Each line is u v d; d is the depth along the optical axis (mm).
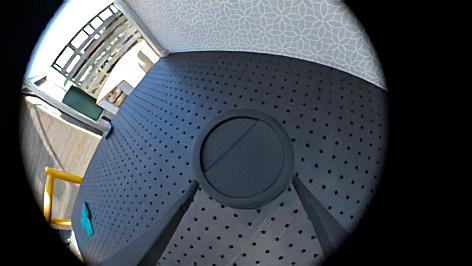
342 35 114
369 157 94
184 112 299
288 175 64
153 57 1154
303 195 59
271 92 226
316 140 154
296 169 152
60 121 1381
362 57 108
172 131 288
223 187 80
